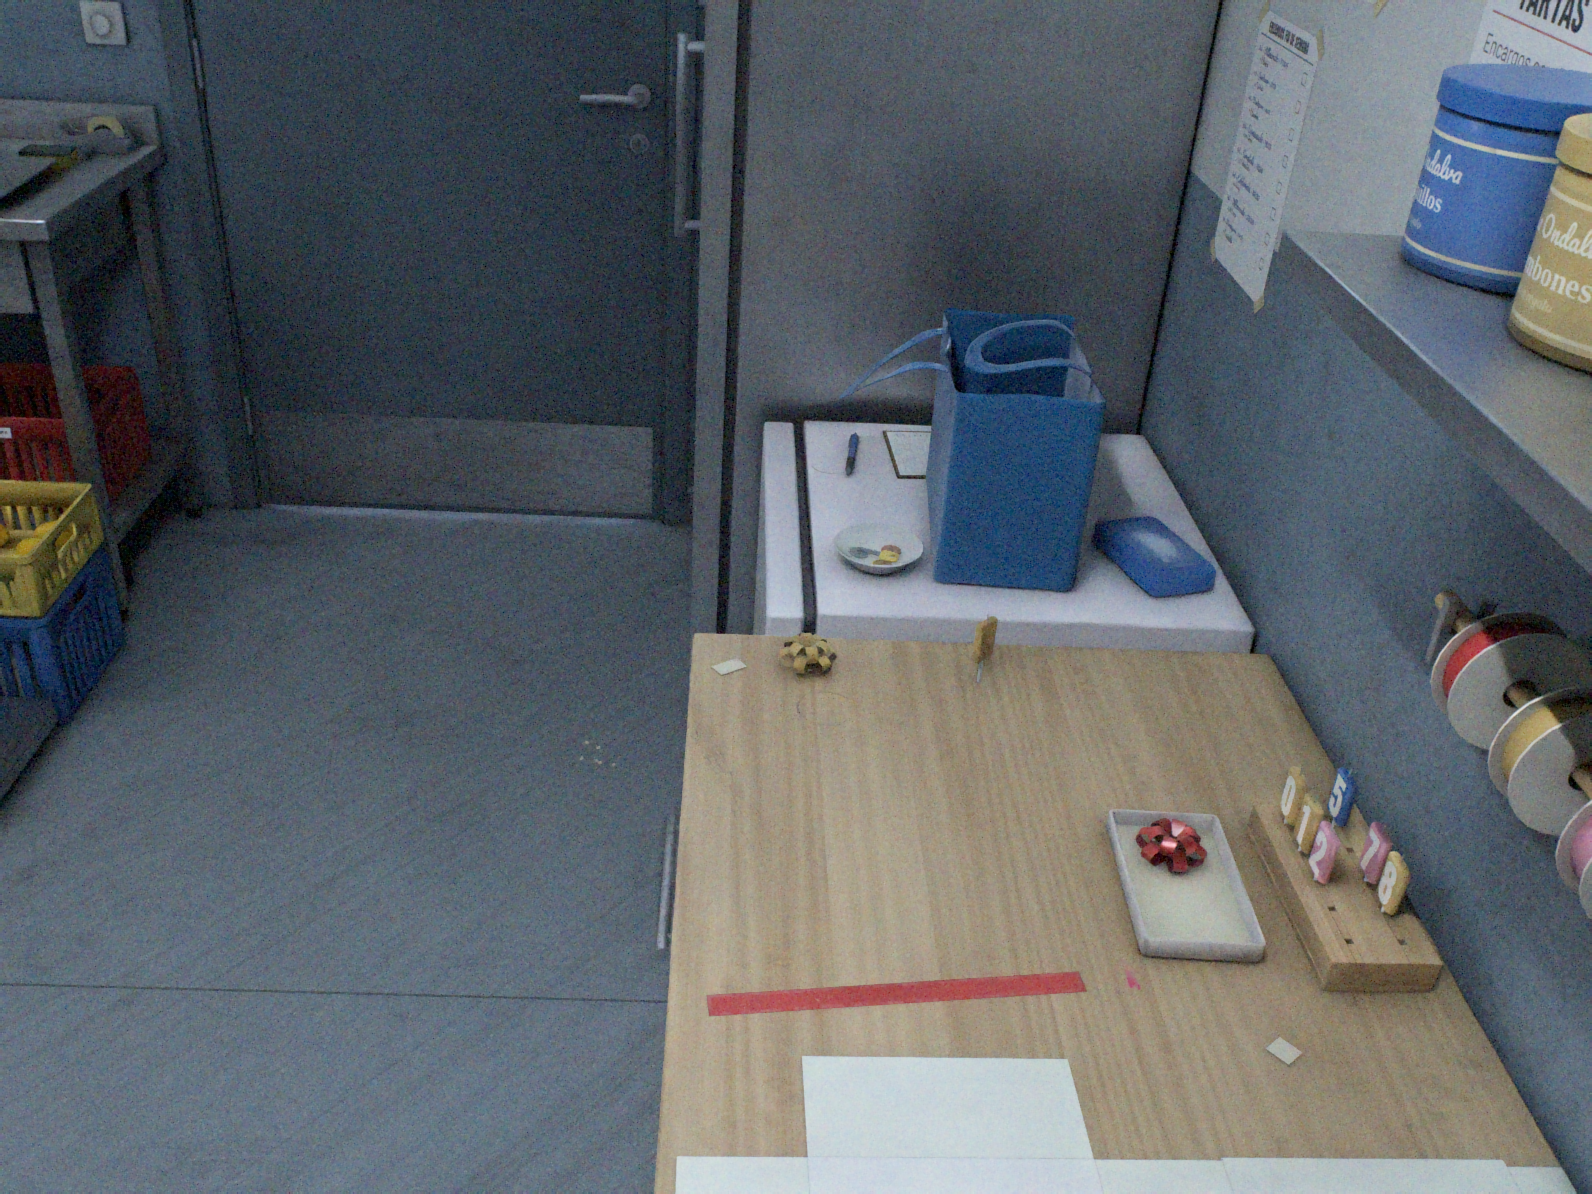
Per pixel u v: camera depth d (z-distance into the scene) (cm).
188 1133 199.8
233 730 280.1
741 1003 111.6
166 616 314.3
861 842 128.9
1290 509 158.6
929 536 180.7
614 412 349.1
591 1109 207.0
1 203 267.0
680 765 278.1
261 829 255.5
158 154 312.7
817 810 132.5
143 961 227.0
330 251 328.0
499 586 333.0
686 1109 102.6
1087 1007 113.2
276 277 330.9
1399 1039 112.0
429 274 331.1
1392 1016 114.1
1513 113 83.3
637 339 339.8
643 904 244.2
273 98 311.0
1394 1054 110.7
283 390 344.8
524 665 305.2
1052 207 199.3
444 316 336.2
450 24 304.0
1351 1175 100.5
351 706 289.1
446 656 306.6
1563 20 109.1
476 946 233.6
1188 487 193.9
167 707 285.4
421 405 347.4
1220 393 182.7
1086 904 123.5
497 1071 212.0
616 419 350.0
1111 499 192.7
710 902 121.2
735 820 130.6
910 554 173.3
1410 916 119.6
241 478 354.6
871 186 197.5
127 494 319.2
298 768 271.0
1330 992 116.0
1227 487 178.8
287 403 346.5
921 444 204.1
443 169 319.2
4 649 269.2
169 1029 215.5
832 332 207.9
